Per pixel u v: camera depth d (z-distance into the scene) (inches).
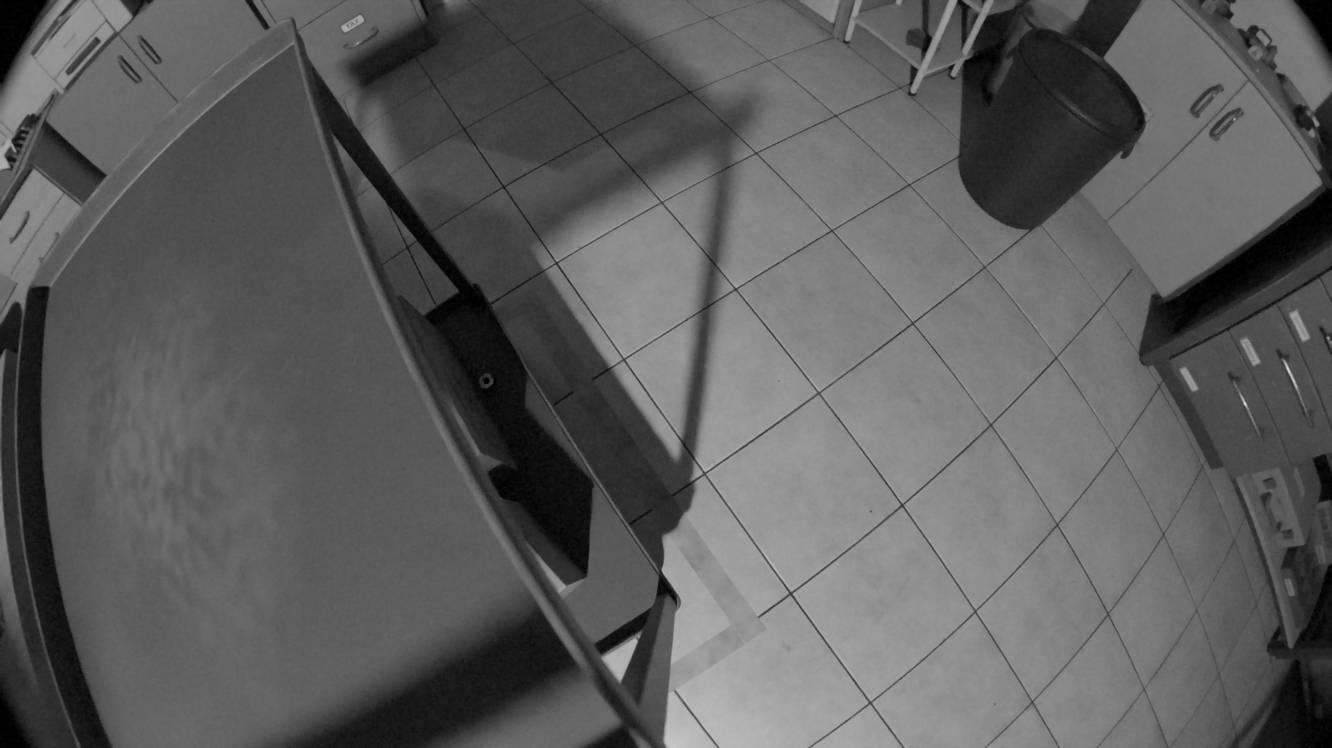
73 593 8.03
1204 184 30.09
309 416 9.58
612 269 45.84
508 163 49.94
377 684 8.02
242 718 7.57
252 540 8.79
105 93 29.13
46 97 26.63
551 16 57.94
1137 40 27.88
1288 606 27.88
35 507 8.43
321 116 10.85
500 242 47.03
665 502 39.91
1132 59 29.78
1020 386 41.97
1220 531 36.41
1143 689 32.57
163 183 12.31
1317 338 19.61
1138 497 38.37
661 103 51.92
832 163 49.15
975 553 37.94
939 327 43.72
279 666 8.02
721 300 44.74
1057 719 32.88
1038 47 32.54
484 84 54.05
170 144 13.01
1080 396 41.54
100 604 8.05
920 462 40.30
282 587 8.52
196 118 13.29
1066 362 42.56
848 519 39.19
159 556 8.59
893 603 37.12
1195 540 36.48
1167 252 38.52
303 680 7.96
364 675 8.06
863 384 42.34
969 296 44.61
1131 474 39.12
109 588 8.22
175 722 7.30
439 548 8.81
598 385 42.74
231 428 9.53
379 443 9.39
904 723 34.14
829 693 35.25
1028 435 40.65
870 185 48.32
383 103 54.29
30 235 26.99
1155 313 44.09
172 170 12.46
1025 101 34.17
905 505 39.34
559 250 46.55
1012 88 35.31
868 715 34.54
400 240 47.64
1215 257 32.72
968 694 34.46
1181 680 32.08
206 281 10.78
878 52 54.96
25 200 23.73
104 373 10.13
